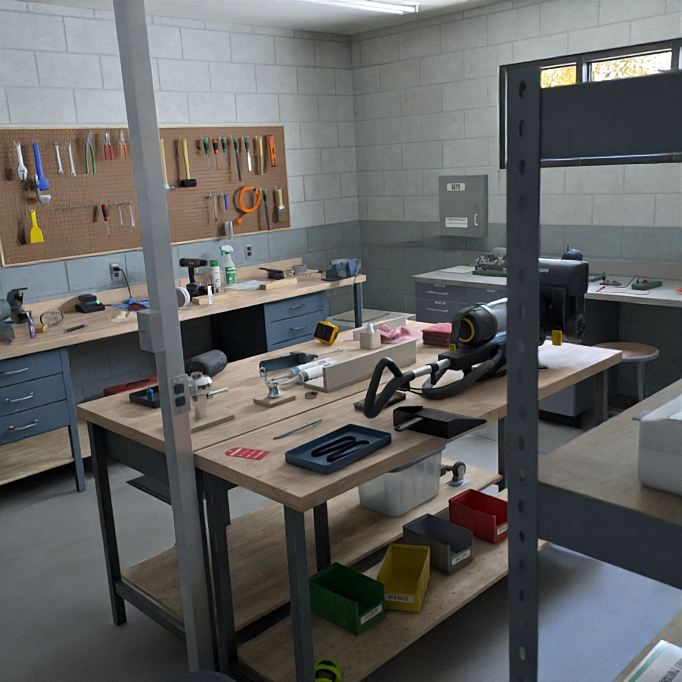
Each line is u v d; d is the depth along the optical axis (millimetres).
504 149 5423
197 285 5152
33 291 4654
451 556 2988
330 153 6210
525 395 844
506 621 2918
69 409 4185
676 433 793
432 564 2914
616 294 4375
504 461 3686
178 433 2262
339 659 2425
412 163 6004
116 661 2817
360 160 6391
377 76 6082
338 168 6294
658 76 680
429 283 5365
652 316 4876
